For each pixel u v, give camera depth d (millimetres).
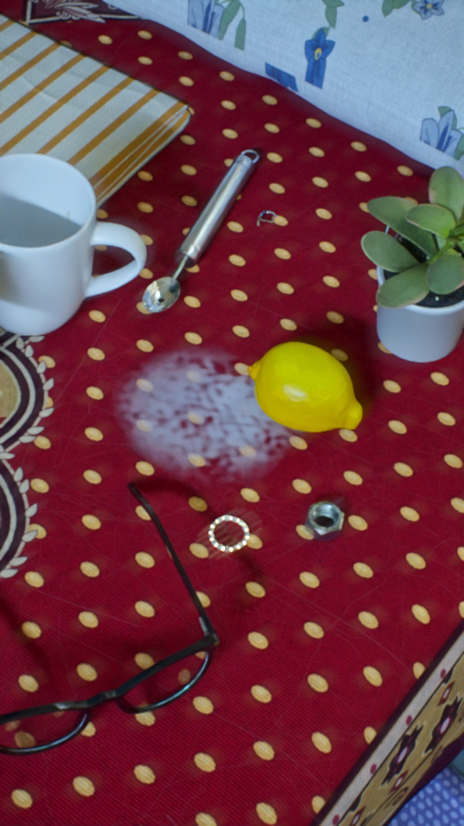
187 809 682
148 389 841
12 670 724
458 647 772
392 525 785
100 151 965
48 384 842
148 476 801
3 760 694
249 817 683
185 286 894
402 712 742
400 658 744
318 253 915
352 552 774
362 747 722
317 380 786
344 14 917
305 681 725
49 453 810
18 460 806
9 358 854
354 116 934
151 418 827
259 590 757
